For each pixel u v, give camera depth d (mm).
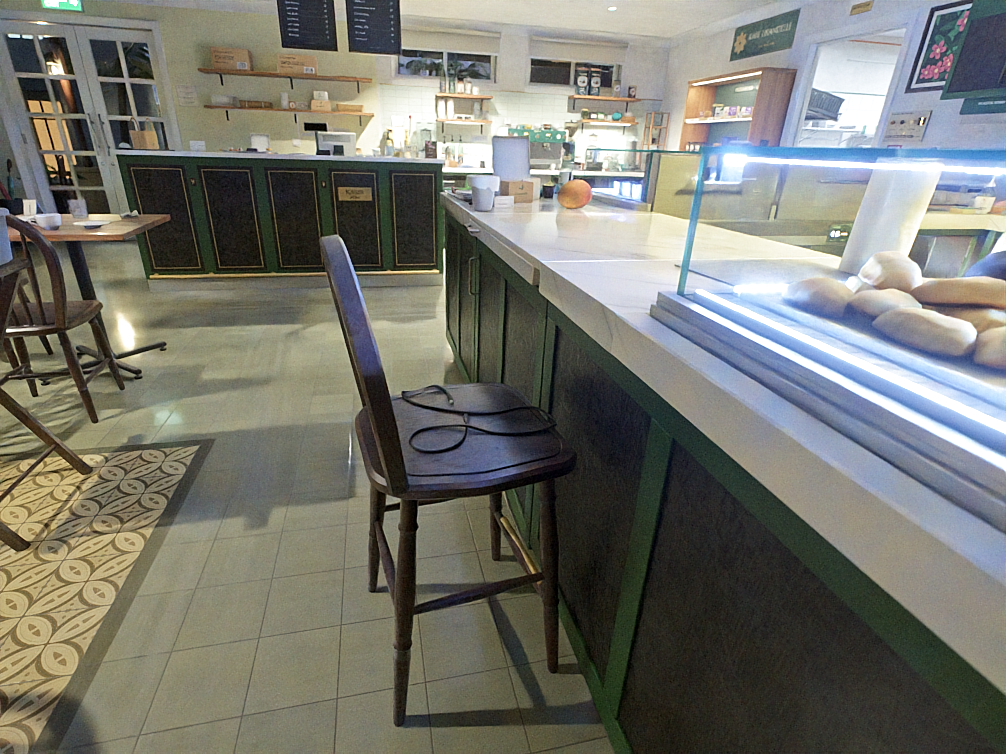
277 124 5875
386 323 3609
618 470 912
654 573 808
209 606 1386
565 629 1231
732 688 635
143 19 5254
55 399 2429
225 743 1074
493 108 6293
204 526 1670
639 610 859
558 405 1203
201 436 2171
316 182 4081
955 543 346
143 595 1412
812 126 7145
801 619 520
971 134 3295
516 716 1144
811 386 525
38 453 2018
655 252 1319
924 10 3524
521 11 5358
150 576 1474
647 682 853
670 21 5553
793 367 546
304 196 4103
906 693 417
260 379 2703
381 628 1340
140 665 1226
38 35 5211
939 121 3474
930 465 408
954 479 391
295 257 4273
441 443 1037
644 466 805
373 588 1438
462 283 2434
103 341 2411
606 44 6221
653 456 776
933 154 414
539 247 1332
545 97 6371
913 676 410
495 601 1432
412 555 983
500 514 1447
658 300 800
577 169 6246
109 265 4932
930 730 400
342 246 826
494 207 2162
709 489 656
